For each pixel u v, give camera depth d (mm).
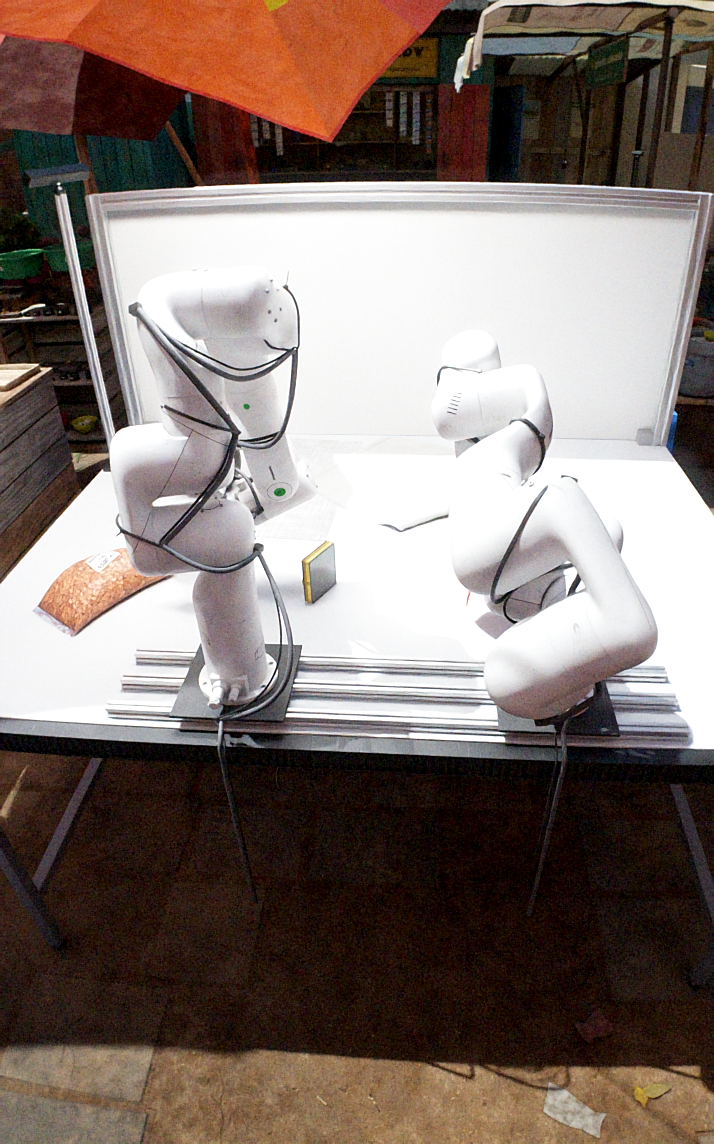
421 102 7658
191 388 819
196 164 7077
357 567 1406
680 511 1589
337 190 1585
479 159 6356
